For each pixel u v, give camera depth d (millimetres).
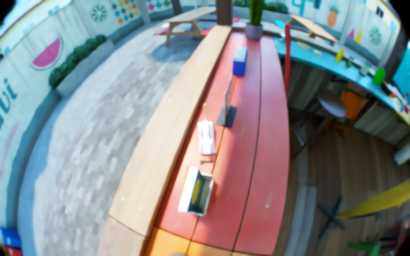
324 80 1084
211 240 330
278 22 2607
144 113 1907
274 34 927
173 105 537
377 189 774
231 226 345
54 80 2187
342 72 652
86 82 2947
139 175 406
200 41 2973
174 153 432
